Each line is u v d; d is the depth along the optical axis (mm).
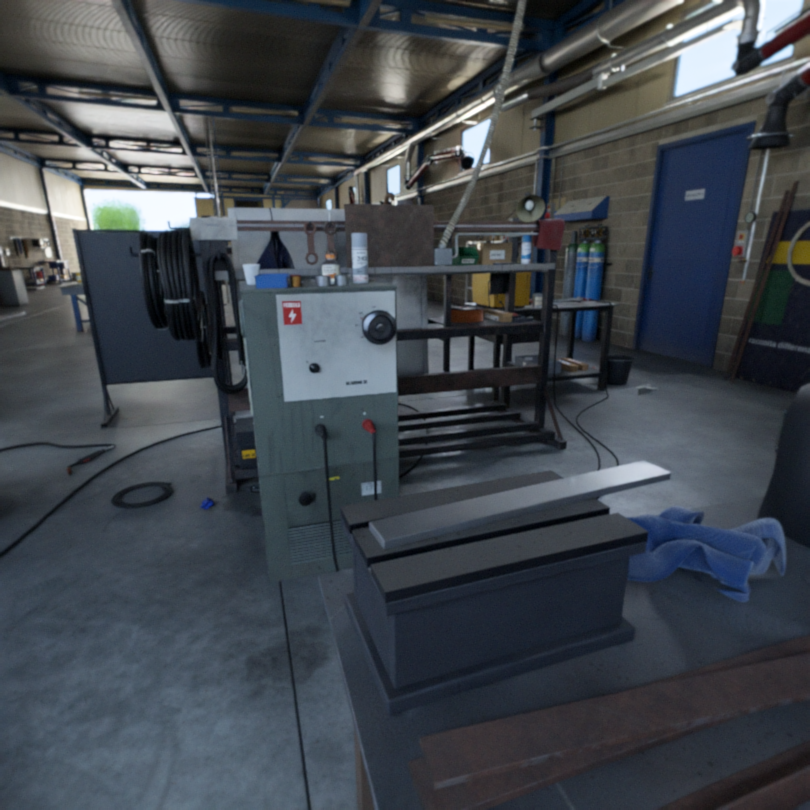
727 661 653
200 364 3577
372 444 2279
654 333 7033
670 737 559
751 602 774
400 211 3230
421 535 634
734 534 814
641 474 785
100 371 4429
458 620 602
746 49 5022
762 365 5436
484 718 587
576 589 654
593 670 652
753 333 5527
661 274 6830
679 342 6651
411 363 3882
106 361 4434
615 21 6545
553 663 657
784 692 600
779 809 490
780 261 5265
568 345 5752
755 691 601
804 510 889
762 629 721
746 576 762
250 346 2019
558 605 650
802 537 907
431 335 3576
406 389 3626
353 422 2226
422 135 13206
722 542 813
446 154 11932
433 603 567
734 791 509
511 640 639
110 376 4473
